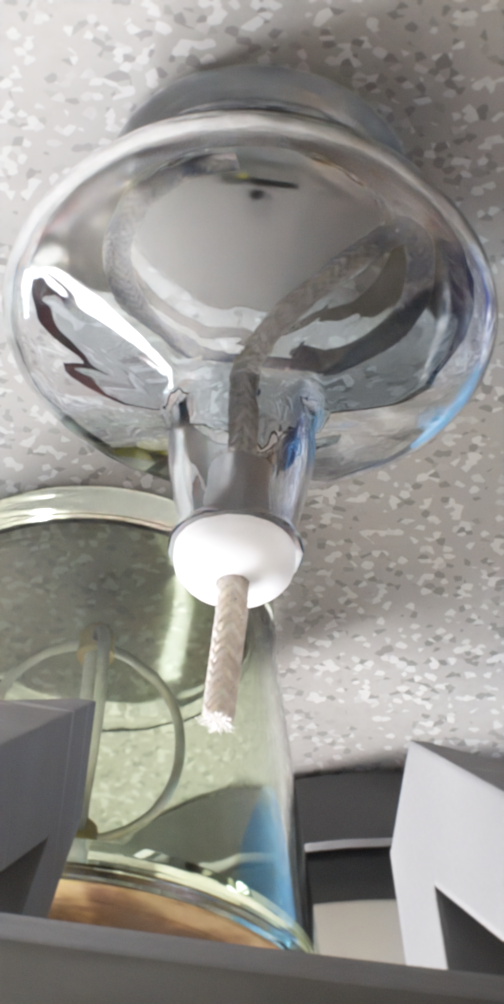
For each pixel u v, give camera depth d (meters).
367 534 0.569
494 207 0.489
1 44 0.464
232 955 0.093
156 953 0.092
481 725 0.624
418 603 0.587
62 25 0.459
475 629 0.594
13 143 0.483
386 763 0.639
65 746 0.193
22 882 0.186
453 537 0.568
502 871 0.170
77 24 0.459
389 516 0.563
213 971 0.091
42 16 0.458
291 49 0.461
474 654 0.601
